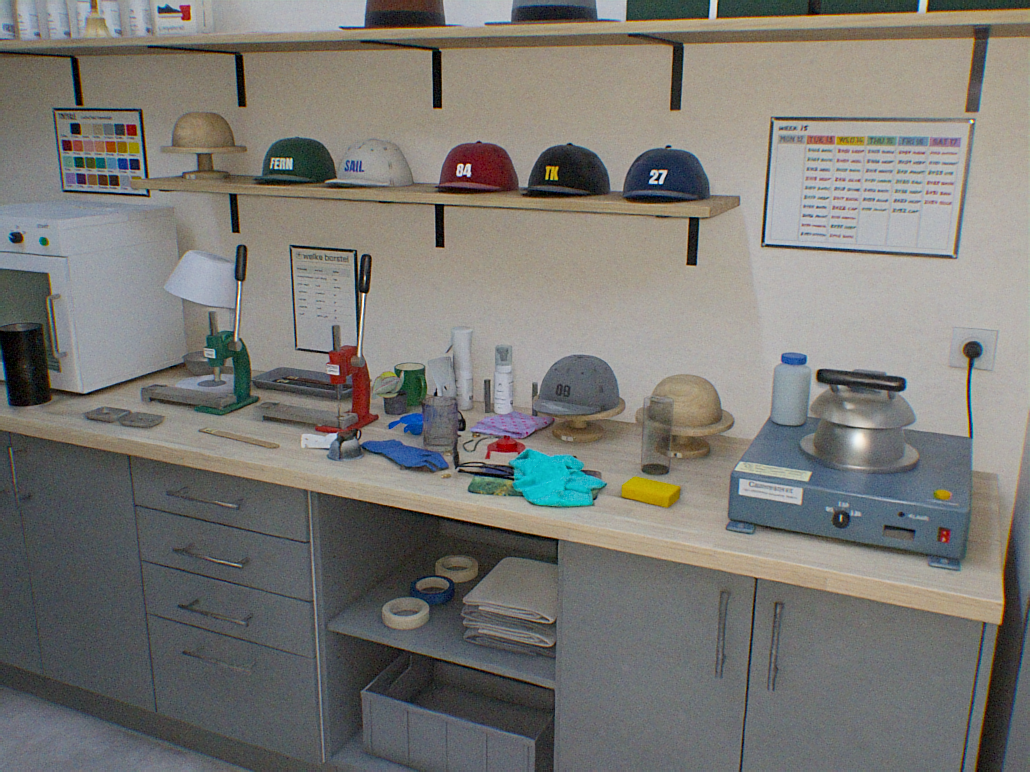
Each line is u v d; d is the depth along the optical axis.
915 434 1.993
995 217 1.956
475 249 2.456
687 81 2.140
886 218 2.035
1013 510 2.067
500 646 2.112
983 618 1.541
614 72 2.201
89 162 2.910
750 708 1.795
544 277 2.397
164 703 2.480
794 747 1.777
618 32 1.849
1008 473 2.065
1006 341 2.004
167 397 2.488
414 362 2.615
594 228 2.312
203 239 2.811
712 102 2.129
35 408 2.460
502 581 2.188
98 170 2.903
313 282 2.680
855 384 1.713
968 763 1.650
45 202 2.844
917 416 2.113
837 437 1.817
